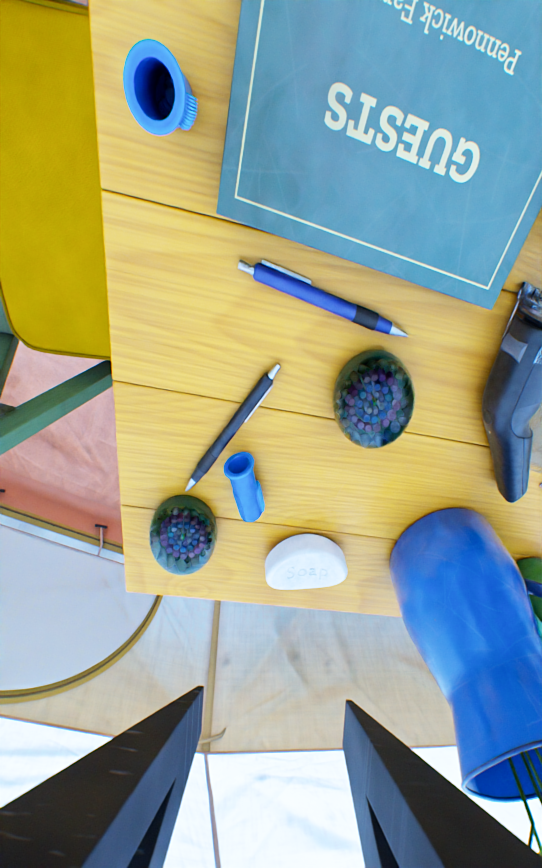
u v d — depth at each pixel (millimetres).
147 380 319
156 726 76
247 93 213
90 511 1281
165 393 326
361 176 236
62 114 398
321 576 417
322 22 200
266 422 346
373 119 222
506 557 369
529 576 441
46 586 1046
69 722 886
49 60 377
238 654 1181
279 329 304
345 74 211
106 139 237
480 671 314
